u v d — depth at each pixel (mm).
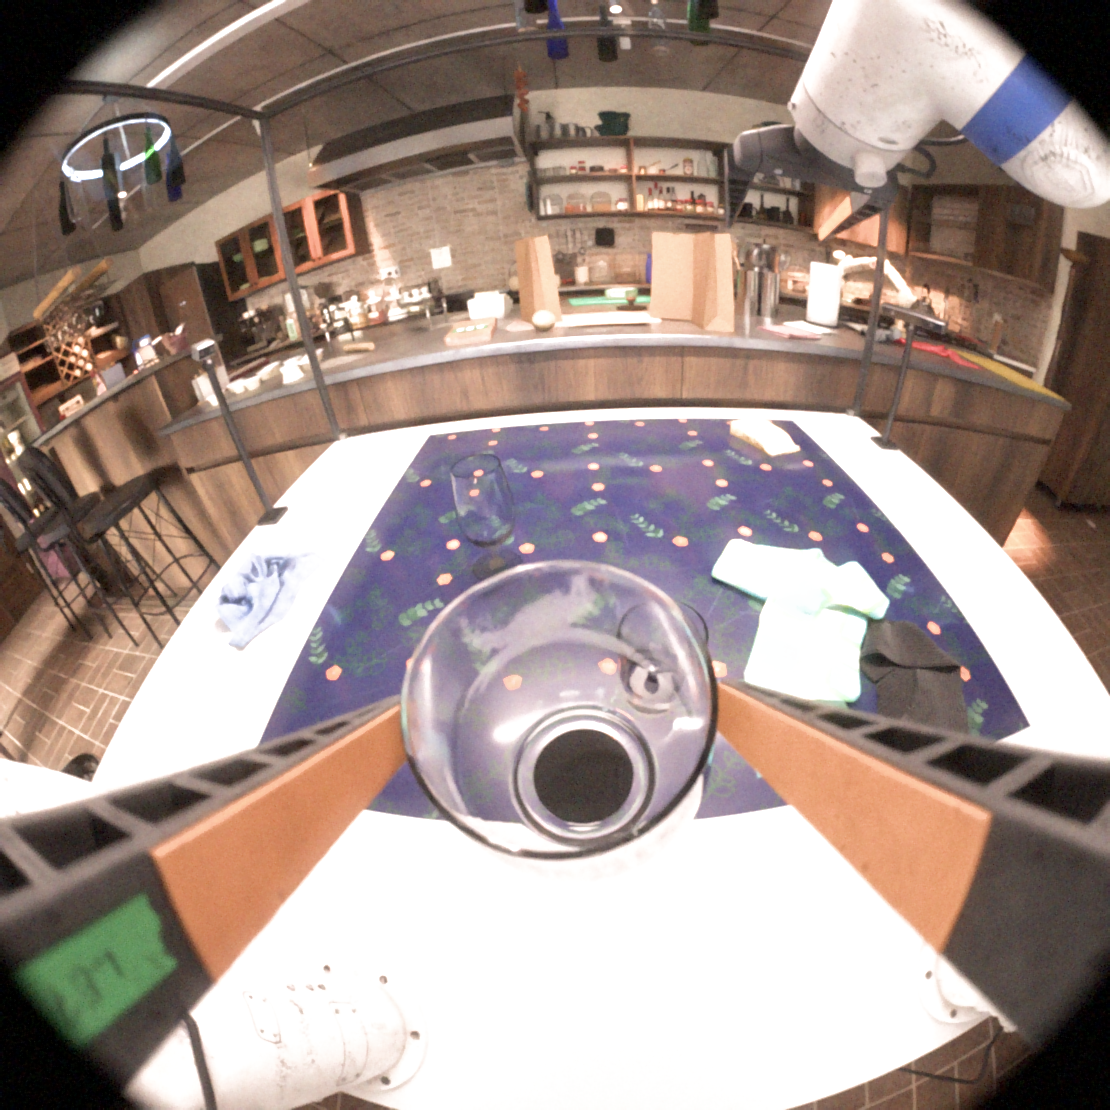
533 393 1108
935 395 983
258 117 471
